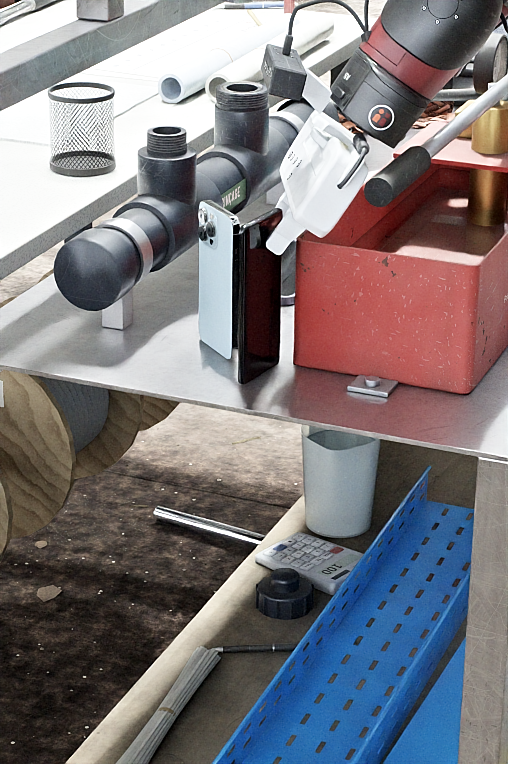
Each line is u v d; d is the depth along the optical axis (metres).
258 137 2.168
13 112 2.599
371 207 2.015
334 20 3.159
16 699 2.933
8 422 2.710
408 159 1.752
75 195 2.289
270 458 3.723
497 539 1.724
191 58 2.900
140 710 2.374
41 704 2.922
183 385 1.825
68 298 1.895
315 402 1.793
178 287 2.066
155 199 1.982
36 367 1.860
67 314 1.989
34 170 2.378
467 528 2.825
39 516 2.749
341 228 1.935
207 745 2.306
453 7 1.708
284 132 2.261
